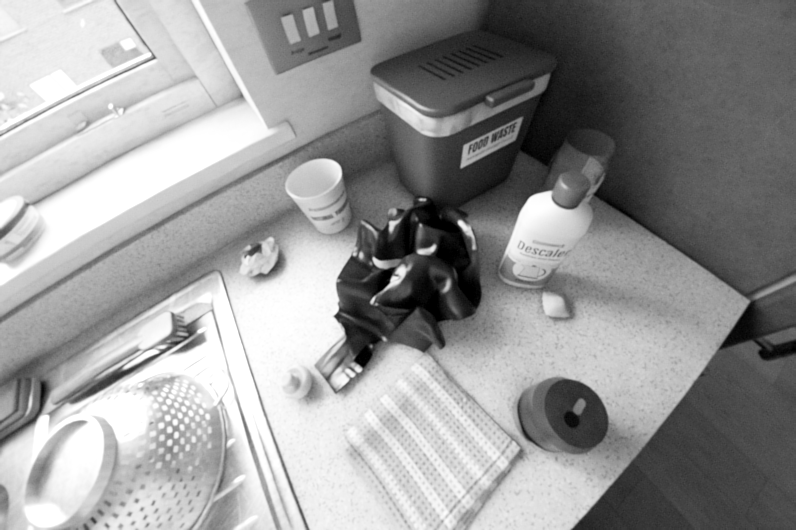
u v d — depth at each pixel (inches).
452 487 10.22
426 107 11.34
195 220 16.51
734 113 10.23
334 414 12.46
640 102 13.15
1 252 12.19
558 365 12.41
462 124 12.23
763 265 11.91
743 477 31.89
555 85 16.53
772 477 31.19
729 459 33.29
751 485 31.24
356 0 14.02
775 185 10.18
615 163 16.02
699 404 37.60
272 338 14.92
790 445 32.61
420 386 12.22
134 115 16.34
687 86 11.15
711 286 13.34
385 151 21.78
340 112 18.12
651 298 13.48
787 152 9.36
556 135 18.46
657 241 15.22
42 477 8.98
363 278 14.51
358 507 10.42
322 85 16.23
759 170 10.43
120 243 15.30
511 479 10.33
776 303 12.09
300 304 15.89
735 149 10.82
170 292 17.57
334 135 18.29
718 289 13.19
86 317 16.10
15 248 12.61
